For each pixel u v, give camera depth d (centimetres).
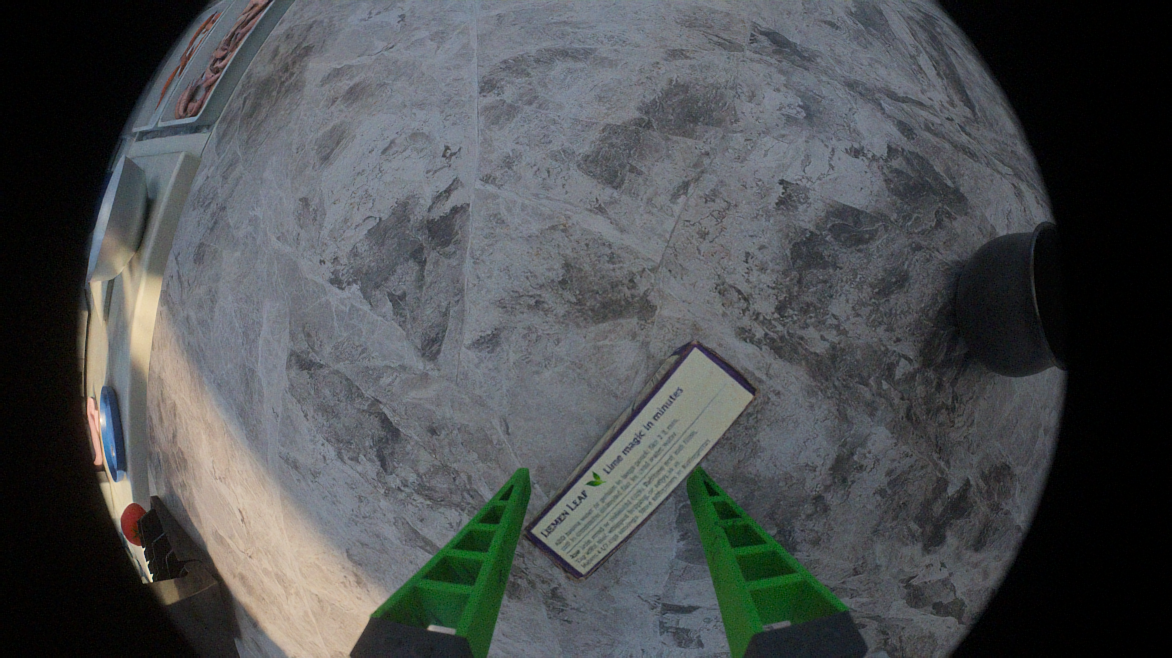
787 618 7.5
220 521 25.4
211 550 25.9
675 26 19.8
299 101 26.9
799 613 7.1
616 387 18.8
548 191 20.4
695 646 16.6
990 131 14.3
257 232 26.0
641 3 20.4
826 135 17.4
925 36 15.6
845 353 16.6
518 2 22.5
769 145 18.1
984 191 14.6
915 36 15.8
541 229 20.3
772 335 17.5
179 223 31.3
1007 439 13.2
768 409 17.2
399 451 21.1
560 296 19.8
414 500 20.7
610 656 17.5
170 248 31.5
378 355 21.9
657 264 18.9
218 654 19.4
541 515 11.8
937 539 14.0
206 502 26.1
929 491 14.6
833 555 15.6
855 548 15.3
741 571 8.7
